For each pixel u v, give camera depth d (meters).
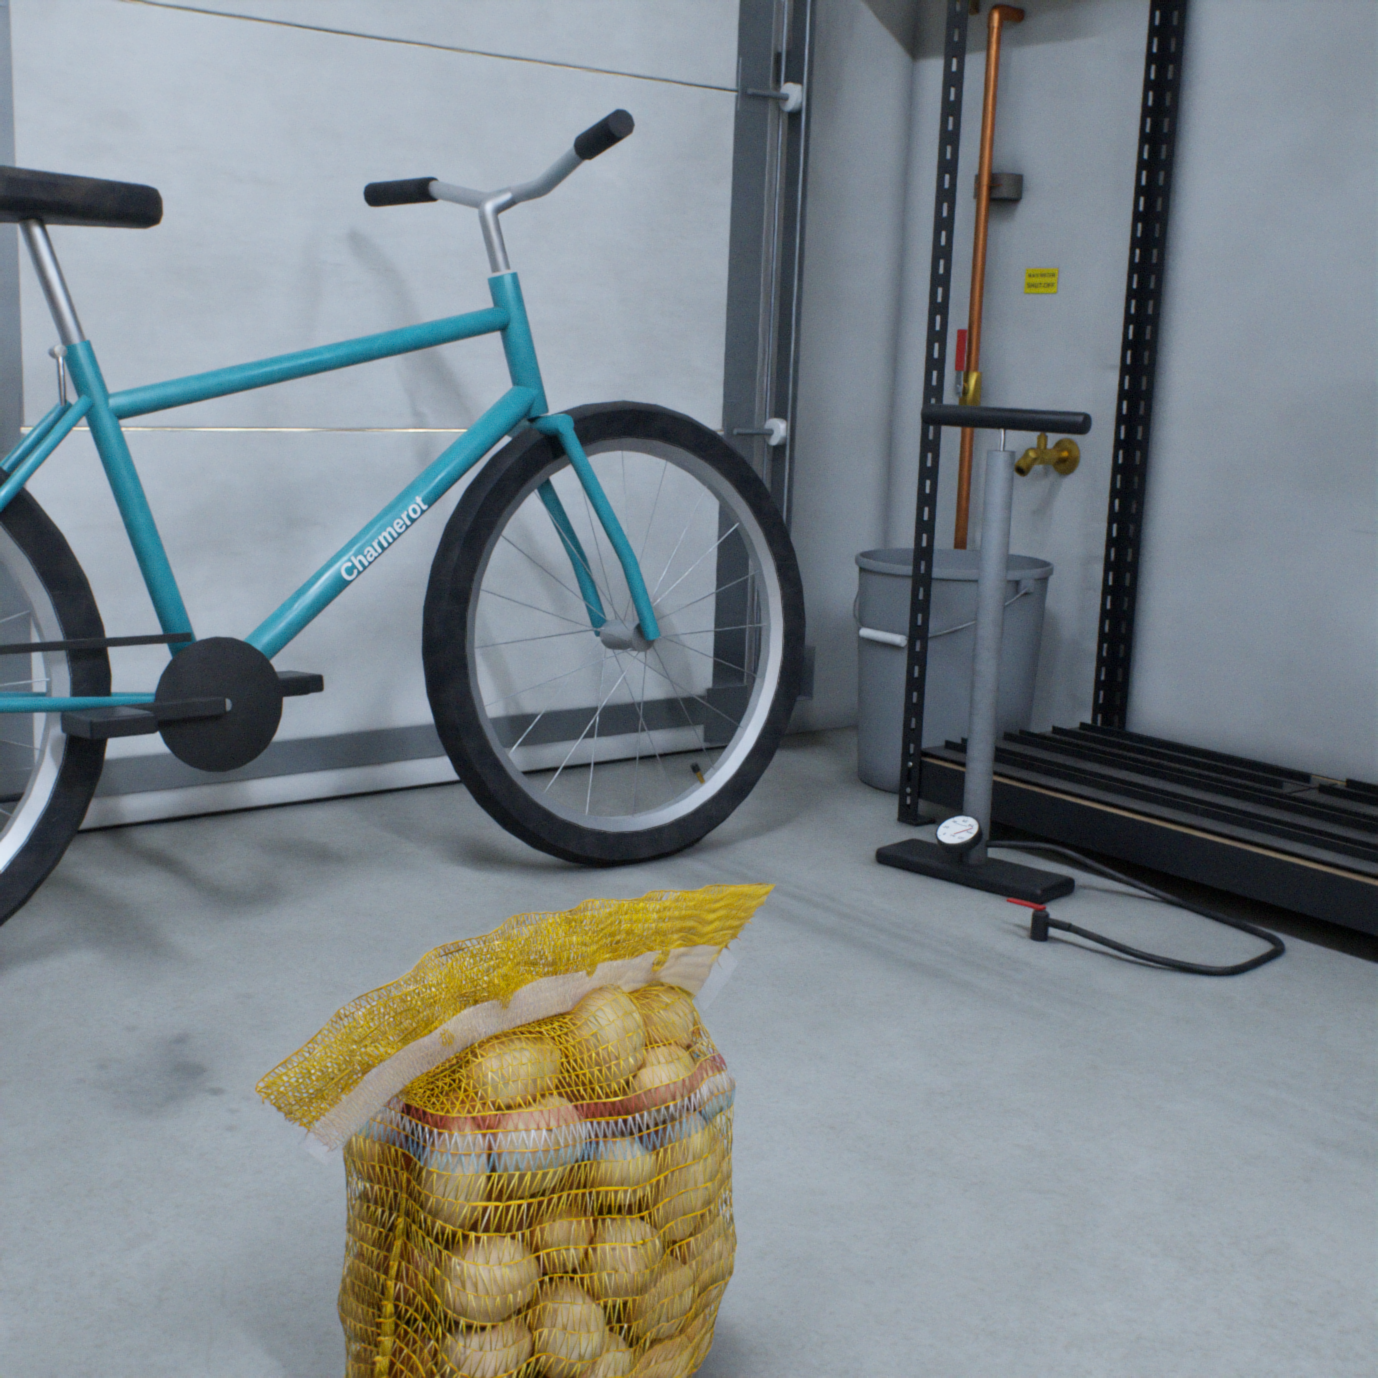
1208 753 2.726
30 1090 1.673
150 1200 1.472
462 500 2.275
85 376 1.966
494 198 2.265
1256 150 2.721
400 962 2.044
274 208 2.527
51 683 1.972
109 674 2.002
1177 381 2.861
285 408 2.584
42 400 2.380
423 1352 1.062
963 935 2.213
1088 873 2.500
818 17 3.100
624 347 2.915
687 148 2.926
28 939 2.076
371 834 2.558
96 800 2.510
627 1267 1.109
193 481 2.520
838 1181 1.548
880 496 3.369
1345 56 2.599
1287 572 2.736
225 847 2.469
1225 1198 1.547
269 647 2.110
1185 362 2.847
